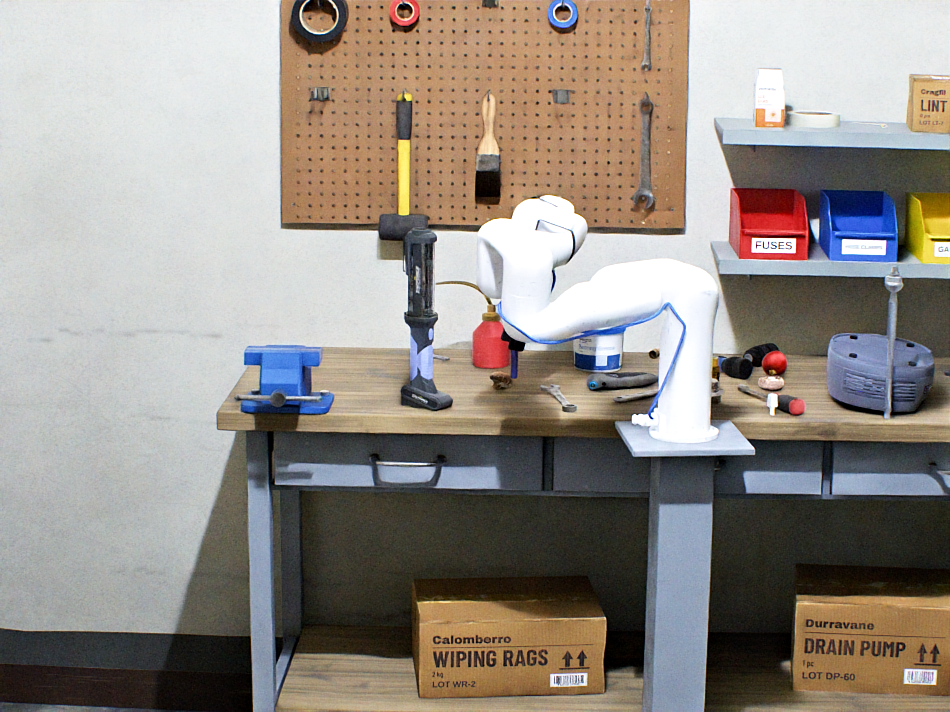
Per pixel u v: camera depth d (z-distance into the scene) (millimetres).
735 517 4577
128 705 4727
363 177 4415
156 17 4378
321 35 4303
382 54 4380
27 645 4705
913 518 4563
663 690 3814
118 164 4452
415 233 3901
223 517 4619
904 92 4357
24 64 4410
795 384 4199
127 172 4455
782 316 4474
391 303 4498
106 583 4665
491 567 4622
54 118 4434
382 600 4649
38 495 4624
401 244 4469
